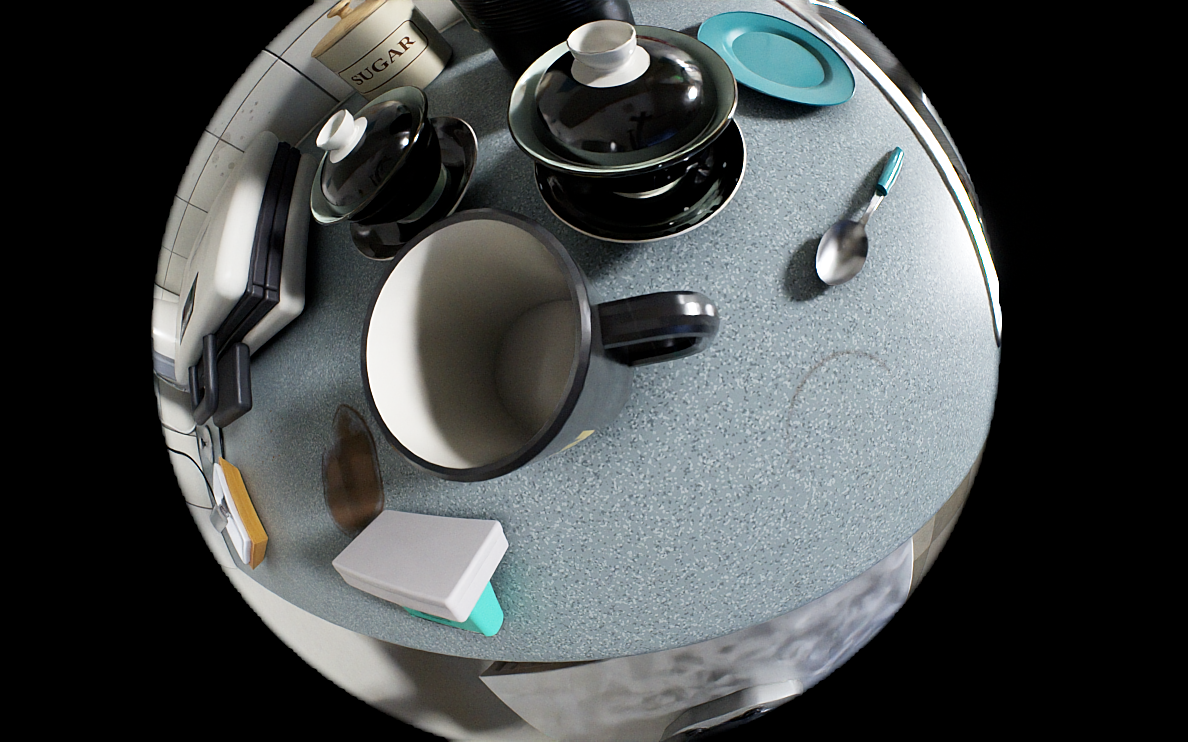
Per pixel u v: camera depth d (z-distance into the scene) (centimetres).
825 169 17.0
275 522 25.9
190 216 29.3
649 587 16.2
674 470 17.1
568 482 18.5
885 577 17.6
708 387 17.3
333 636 47.1
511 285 16.9
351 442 23.2
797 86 17.6
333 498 23.2
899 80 26.5
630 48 10.7
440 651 18.7
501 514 19.2
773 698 14.2
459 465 10.4
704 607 15.1
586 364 9.4
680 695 20.9
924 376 13.5
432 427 12.9
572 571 17.5
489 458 11.8
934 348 13.4
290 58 21.6
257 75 19.1
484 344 18.8
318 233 28.8
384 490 21.8
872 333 15.1
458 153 23.1
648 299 10.4
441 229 11.6
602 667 24.0
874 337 15.0
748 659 20.3
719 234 18.3
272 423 27.2
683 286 18.5
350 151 16.4
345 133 15.6
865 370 14.9
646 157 13.1
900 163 14.5
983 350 11.2
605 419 15.0
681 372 17.8
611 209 19.1
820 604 19.7
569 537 17.9
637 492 17.4
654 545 16.6
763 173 18.1
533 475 19.1
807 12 18.1
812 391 15.7
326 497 23.5
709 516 16.2
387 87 25.7
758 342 17.0
